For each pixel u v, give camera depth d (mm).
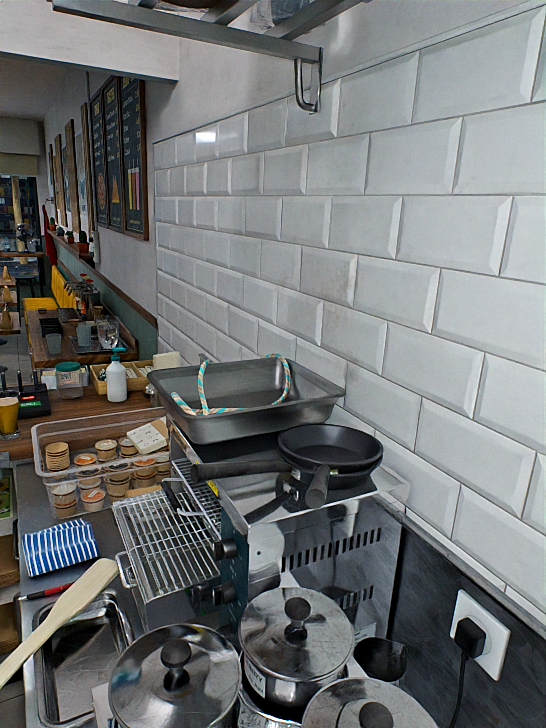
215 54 1347
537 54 559
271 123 1110
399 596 846
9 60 3769
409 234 760
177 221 1811
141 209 2209
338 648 592
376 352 859
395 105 760
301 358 1093
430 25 684
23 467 1490
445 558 728
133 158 2248
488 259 638
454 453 722
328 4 737
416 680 828
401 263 787
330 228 947
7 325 3674
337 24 865
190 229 1685
